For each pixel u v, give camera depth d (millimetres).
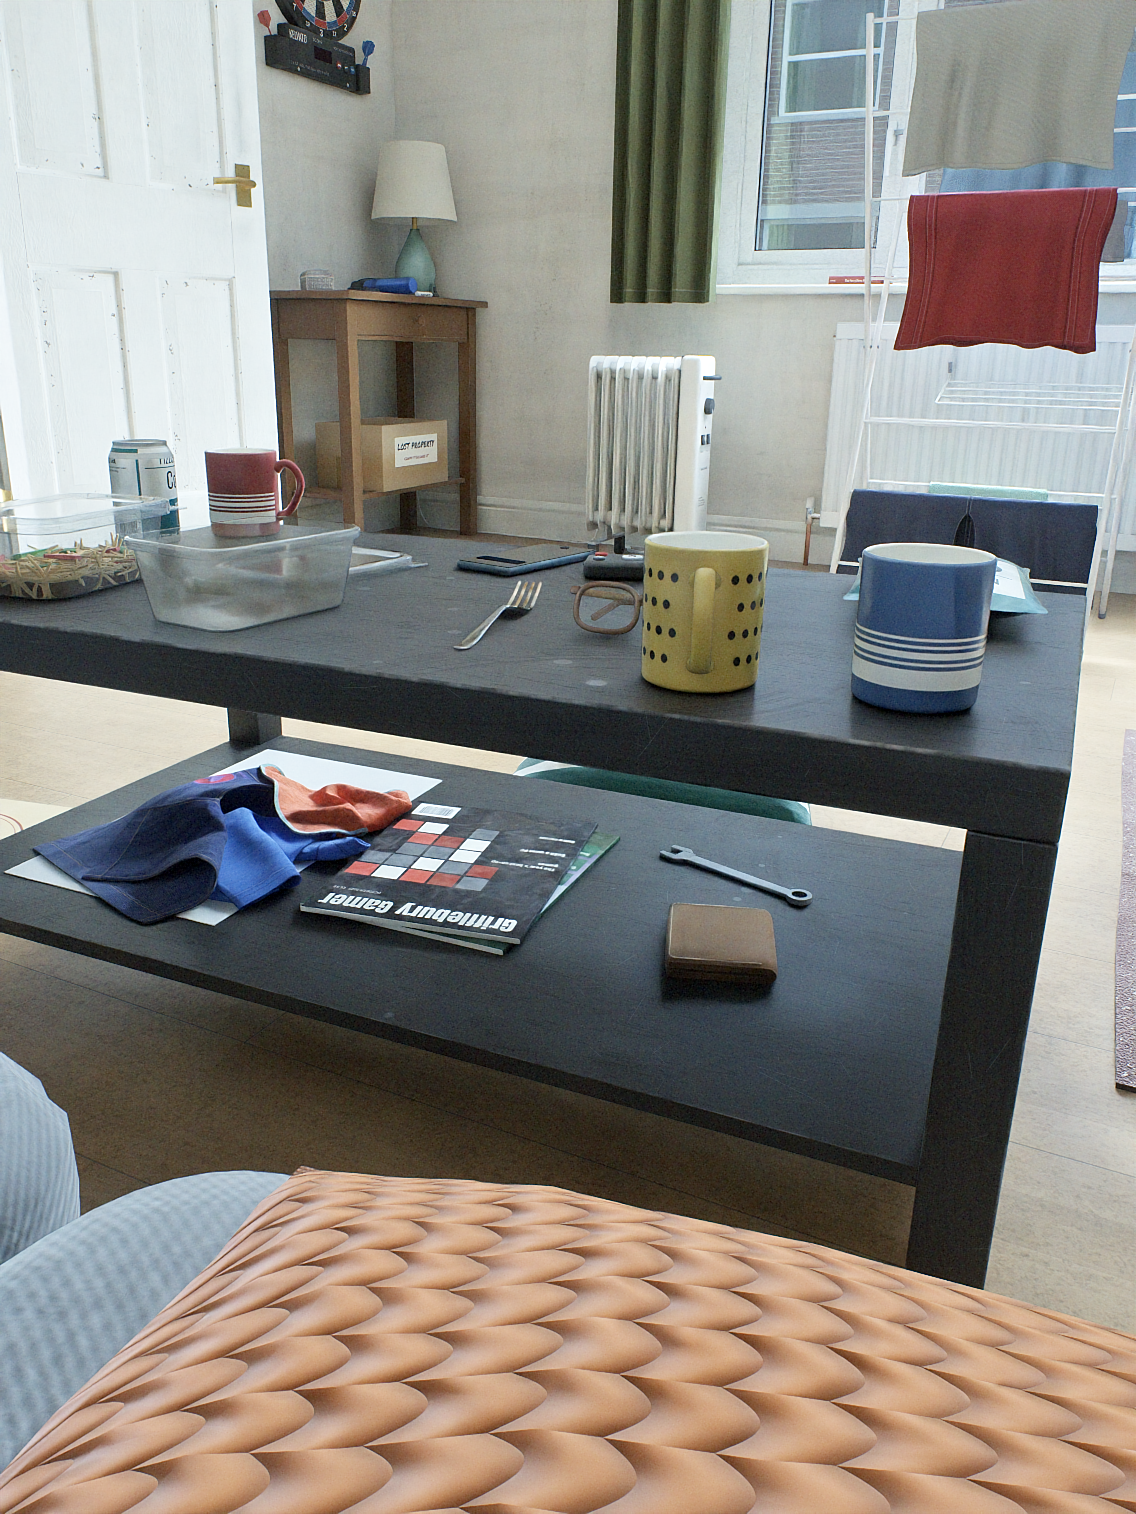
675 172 3487
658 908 1099
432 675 807
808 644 912
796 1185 946
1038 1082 1086
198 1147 978
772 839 1260
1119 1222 912
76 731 2011
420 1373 126
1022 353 3228
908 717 733
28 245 2699
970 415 3336
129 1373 147
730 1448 108
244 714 1523
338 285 3852
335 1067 1090
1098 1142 1004
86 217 2781
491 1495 104
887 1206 924
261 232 3125
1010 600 941
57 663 934
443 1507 103
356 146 3820
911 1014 930
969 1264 759
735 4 3514
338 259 3831
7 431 2759
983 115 2370
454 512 4288
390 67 3908
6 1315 264
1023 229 2500
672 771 742
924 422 2892
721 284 3766
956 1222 754
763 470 3744
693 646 735
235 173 3032
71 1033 1135
